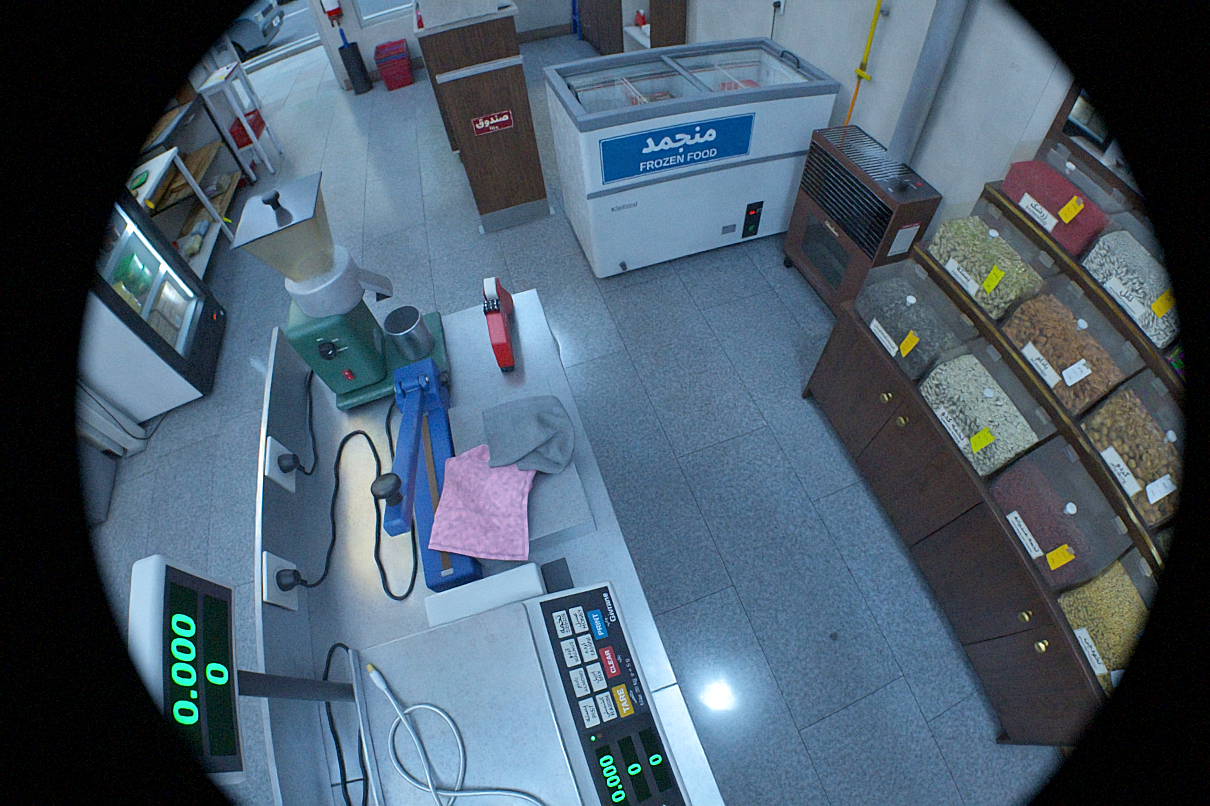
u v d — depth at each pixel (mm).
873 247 1936
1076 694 908
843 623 1498
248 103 4030
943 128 1481
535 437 794
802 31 1942
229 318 2417
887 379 1412
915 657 1417
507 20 2423
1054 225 1061
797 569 1604
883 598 1530
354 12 3575
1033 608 1034
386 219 2790
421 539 747
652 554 1657
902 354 1288
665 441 1891
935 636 1447
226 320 2411
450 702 561
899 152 1622
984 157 1370
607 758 559
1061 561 922
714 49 2051
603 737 575
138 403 1916
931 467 1324
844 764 1266
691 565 1630
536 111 3462
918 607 1504
